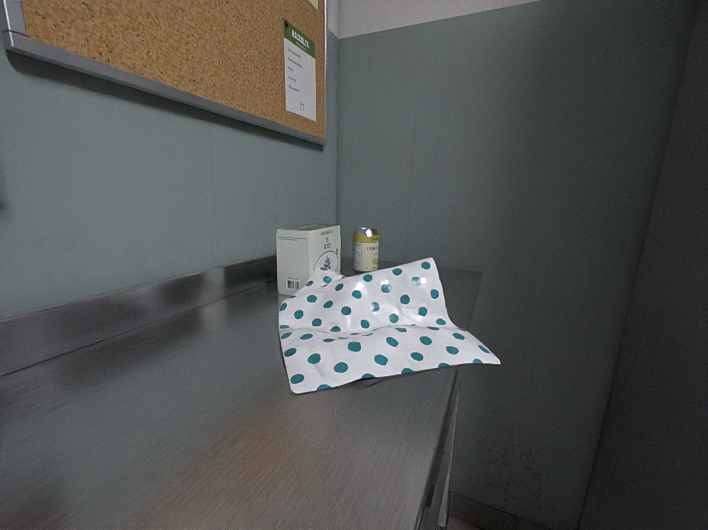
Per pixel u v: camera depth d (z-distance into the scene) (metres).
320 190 0.937
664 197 0.659
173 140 0.509
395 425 0.277
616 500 0.703
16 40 0.322
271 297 0.610
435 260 0.943
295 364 0.358
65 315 0.377
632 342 0.720
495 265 0.878
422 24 0.838
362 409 0.297
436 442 0.259
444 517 1.007
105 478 0.219
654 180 0.709
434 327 0.441
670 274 0.601
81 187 0.405
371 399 0.312
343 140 0.988
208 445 0.250
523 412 0.924
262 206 0.717
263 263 0.691
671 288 0.592
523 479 0.962
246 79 0.607
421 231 0.944
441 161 0.884
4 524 0.188
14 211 0.352
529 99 0.774
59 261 0.393
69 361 0.366
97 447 0.245
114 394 0.309
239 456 0.240
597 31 0.700
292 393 0.318
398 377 0.351
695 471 0.470
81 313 0.392
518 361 0.902
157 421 0.275
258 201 0.703
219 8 0.536
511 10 0.755
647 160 0.708
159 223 0.504
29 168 0.359
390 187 0.956
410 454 0.246
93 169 0.415
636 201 0.729
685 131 0.611
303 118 0.787
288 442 0.255
